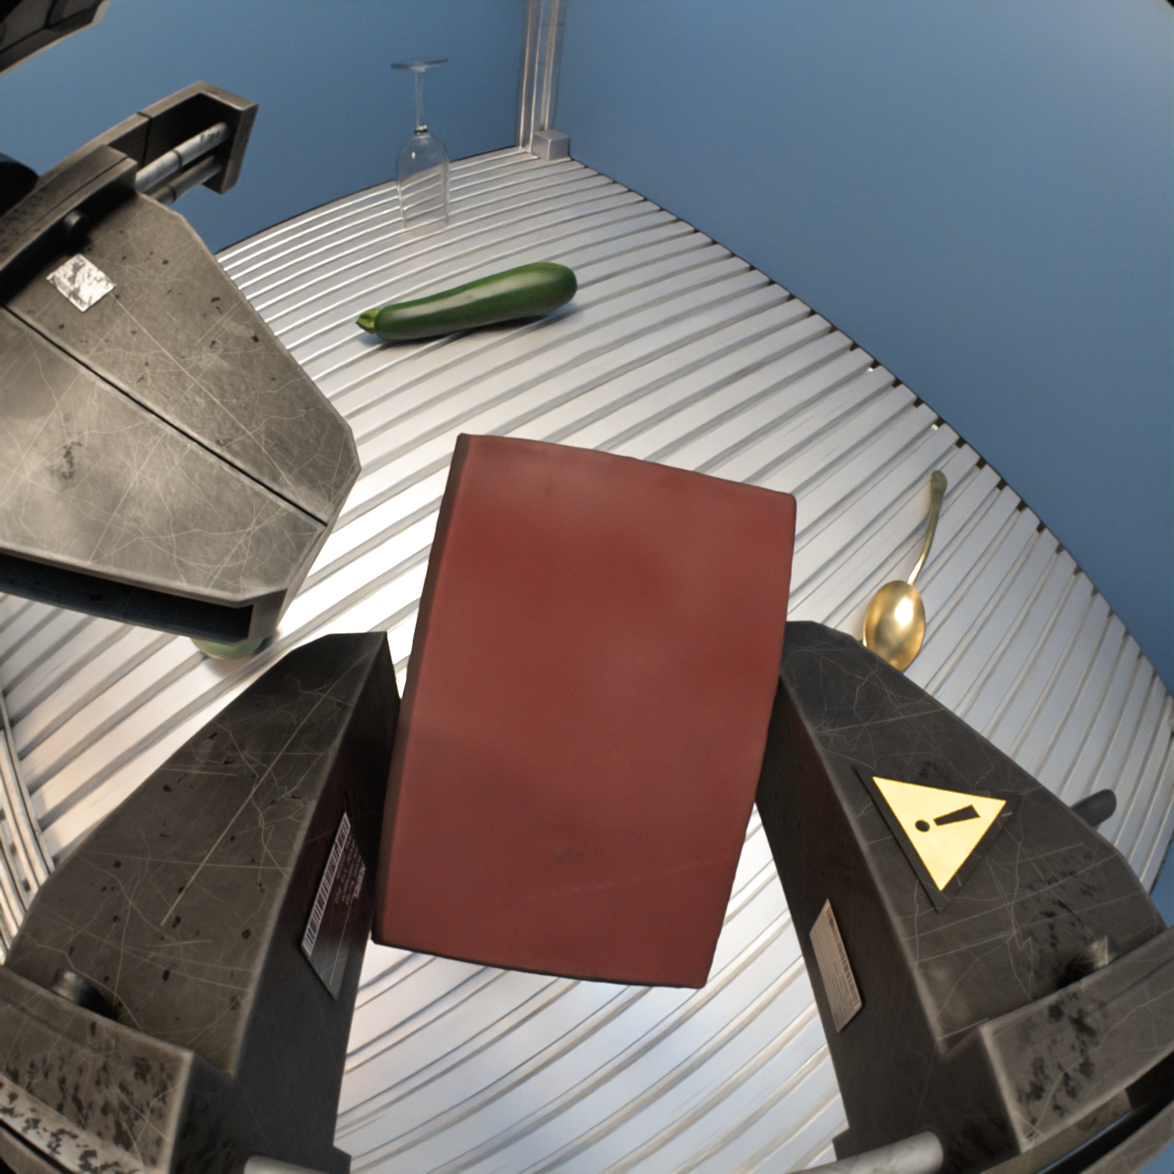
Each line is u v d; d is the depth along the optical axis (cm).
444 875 7.7
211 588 6.7
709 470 49.9
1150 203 24.8
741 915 33.3
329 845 6.4
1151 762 40.2
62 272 6.0
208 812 5.9
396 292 55.5
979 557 48.1
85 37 22.5
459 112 64.8
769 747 8.8
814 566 45.3
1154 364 32.8
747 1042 29.4
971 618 44.9
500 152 73.6
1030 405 46.3
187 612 8.2
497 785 7.9
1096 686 43.4
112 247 6.7
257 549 7.1
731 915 33.6
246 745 6.9
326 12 40.7
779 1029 29.9
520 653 8.1
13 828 26.4
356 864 7.1
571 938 7.8
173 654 36.5
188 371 7.1
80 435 6.0
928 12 28.1
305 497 7.7
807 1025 30.1
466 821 7.8
